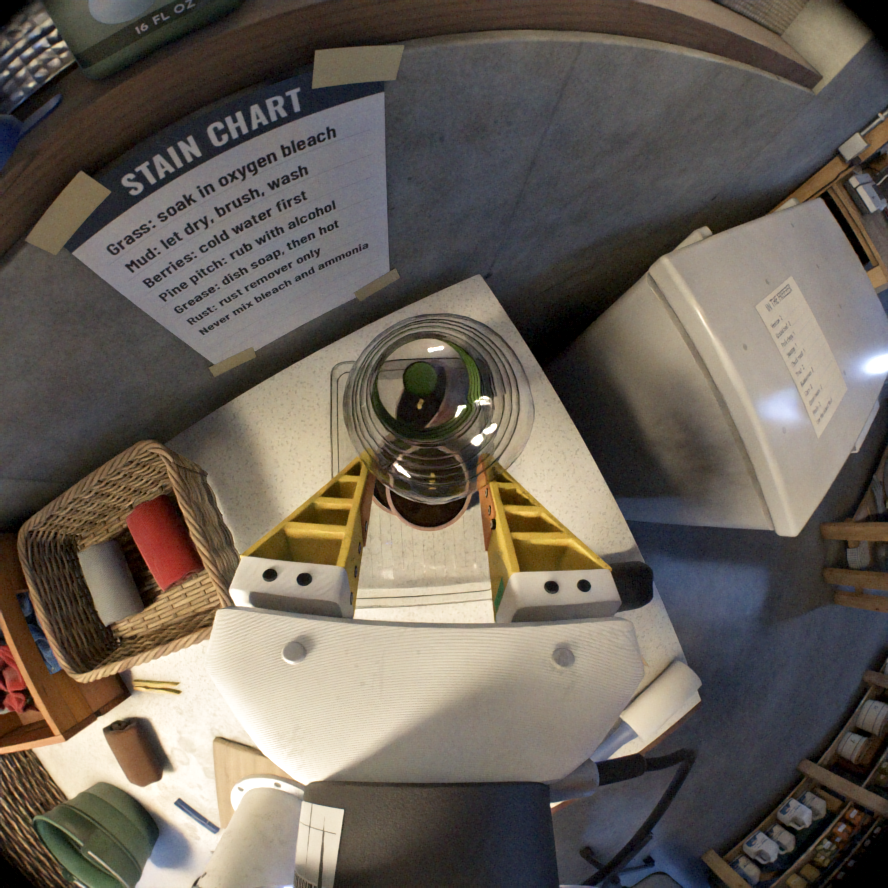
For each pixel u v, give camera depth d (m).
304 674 0.074
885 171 0.604
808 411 0.501
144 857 0.223
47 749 0.285
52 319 0.162
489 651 0.083
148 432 0.376
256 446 0.392
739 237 0.541
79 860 0.162
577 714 0.069
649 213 0.543
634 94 0.231
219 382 0.385
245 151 0.159
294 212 0.227
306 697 0.070
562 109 0.233
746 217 0.885
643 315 0.624
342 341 0.415
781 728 1.238
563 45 0.163
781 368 0.507
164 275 0.205
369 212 0.270
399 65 0.150
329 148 0.189
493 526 0.134
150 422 0.361
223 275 0.244
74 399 0.240
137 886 0.243
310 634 0.083
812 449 0.493
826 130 0.373
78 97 0.083
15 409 0.189
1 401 0.171
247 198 0.192
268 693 0.069
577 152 0.303
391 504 0.354
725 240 0.534
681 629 1.278
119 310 0.203
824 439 0.500
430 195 0.286
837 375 0.526
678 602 1.292
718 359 0.509
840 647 1.333
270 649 0.078
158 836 0.286
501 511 0.134
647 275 0.574
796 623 1.326
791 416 0.496
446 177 0.272
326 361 0.411
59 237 0.122
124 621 0.344
